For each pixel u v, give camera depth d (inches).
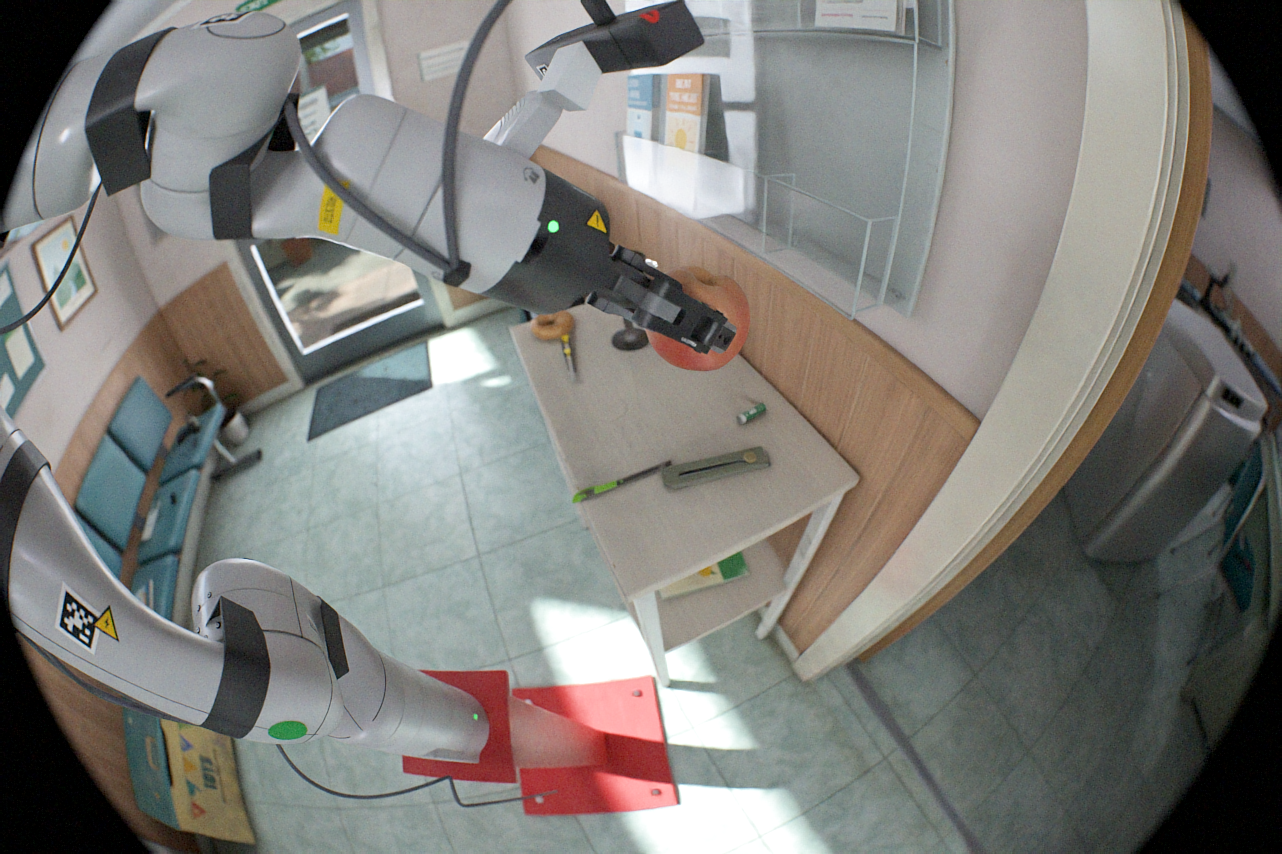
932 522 17.72
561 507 59.73
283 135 5.24
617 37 5.57
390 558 53.93
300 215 4.93
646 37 5.23
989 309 12.37
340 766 30.01
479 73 64.16
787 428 25.46
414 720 9.42
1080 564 39.59
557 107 7.60
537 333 33.64
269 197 4.68
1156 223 4.65
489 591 50.54
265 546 54.07
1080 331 8.49
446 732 10.89
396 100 60.19
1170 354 24.34
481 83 65.81
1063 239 8.02
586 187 50.39
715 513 21.73
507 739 13.58
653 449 25.14
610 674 42.41
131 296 41.27
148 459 40.86
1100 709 21.97
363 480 64.89
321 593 48.80
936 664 37.15
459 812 28.72
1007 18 5.62
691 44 5.65
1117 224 5.89
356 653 8.91
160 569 30.14
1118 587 33.77
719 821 28.52
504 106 71.18
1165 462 24.60
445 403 77.70
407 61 55.73
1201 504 21.90
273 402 83.73
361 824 24.37
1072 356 9.04
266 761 26.63
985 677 33.76
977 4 6.20
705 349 9.74
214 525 56.47
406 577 51.77
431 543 55.90
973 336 13.51
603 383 29.64
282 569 51.12
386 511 60.10
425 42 54.66
